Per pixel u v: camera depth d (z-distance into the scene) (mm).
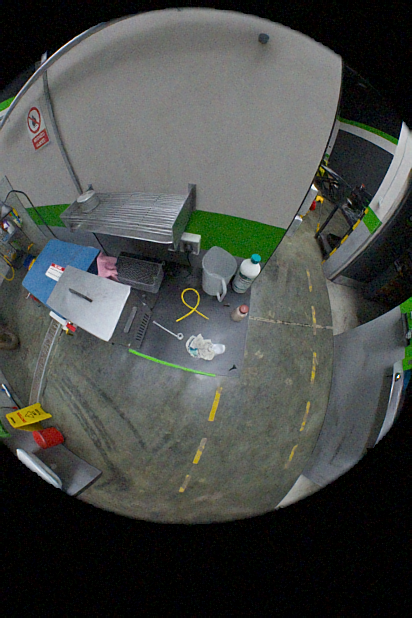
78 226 480
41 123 210
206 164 362
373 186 2049
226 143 297
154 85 184
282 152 267
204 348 553
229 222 515
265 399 985
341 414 477
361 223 1010
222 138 289
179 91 198
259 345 1313
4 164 324
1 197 631
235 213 476
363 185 2418
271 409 908
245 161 324
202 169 378
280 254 1966
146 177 437
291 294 1613
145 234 438
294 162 274
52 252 849
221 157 334
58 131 266
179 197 457
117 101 218
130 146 346
